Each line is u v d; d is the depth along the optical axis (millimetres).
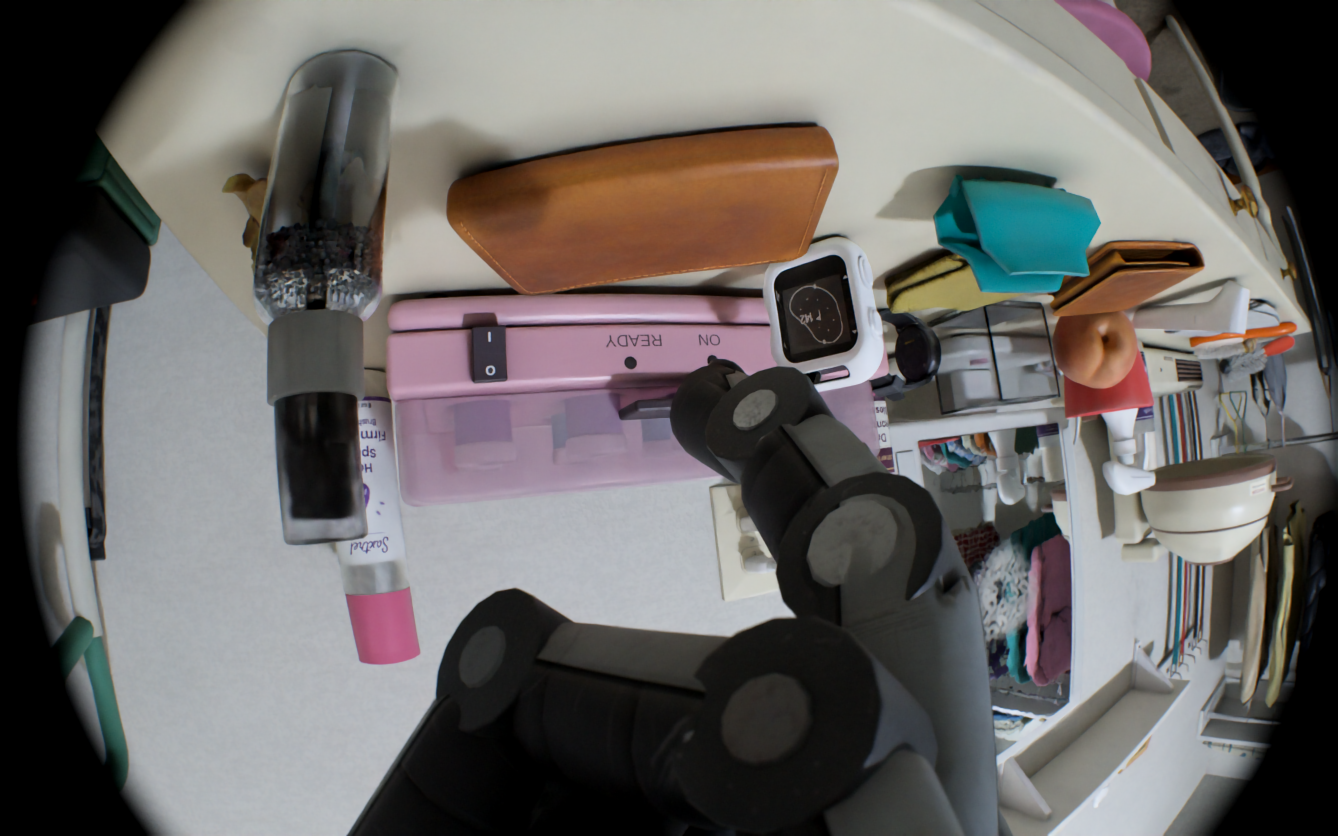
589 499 585
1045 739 849
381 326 307
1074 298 342
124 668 361
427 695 500
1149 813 1116
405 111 128
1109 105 151
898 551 61
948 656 53
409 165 156
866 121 164
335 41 92
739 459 89
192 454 430
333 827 434
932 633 55
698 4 107
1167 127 261
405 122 133
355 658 477
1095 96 145
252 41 80
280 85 99
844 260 257
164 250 422
